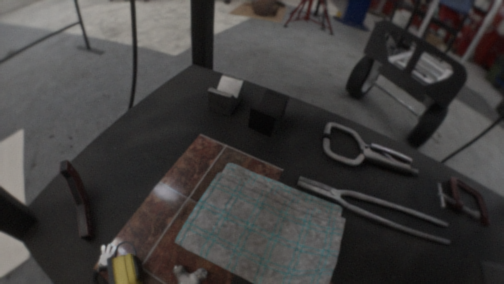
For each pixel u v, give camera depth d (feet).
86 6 7.278
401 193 1.363
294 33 5.601
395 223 1.159
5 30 5.612
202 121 1.613
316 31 6.151
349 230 1.142
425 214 1.249
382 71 2.683
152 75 3.281
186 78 2.002
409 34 2.125
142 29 4.830
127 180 1.184
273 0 6.949
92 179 1.139
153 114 1.604
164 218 1.059
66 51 3.841
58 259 0.775
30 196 1.567
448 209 1.290
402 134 3.064
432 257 1.020
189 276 0.836
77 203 0.932
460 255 1.017
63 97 2.689
